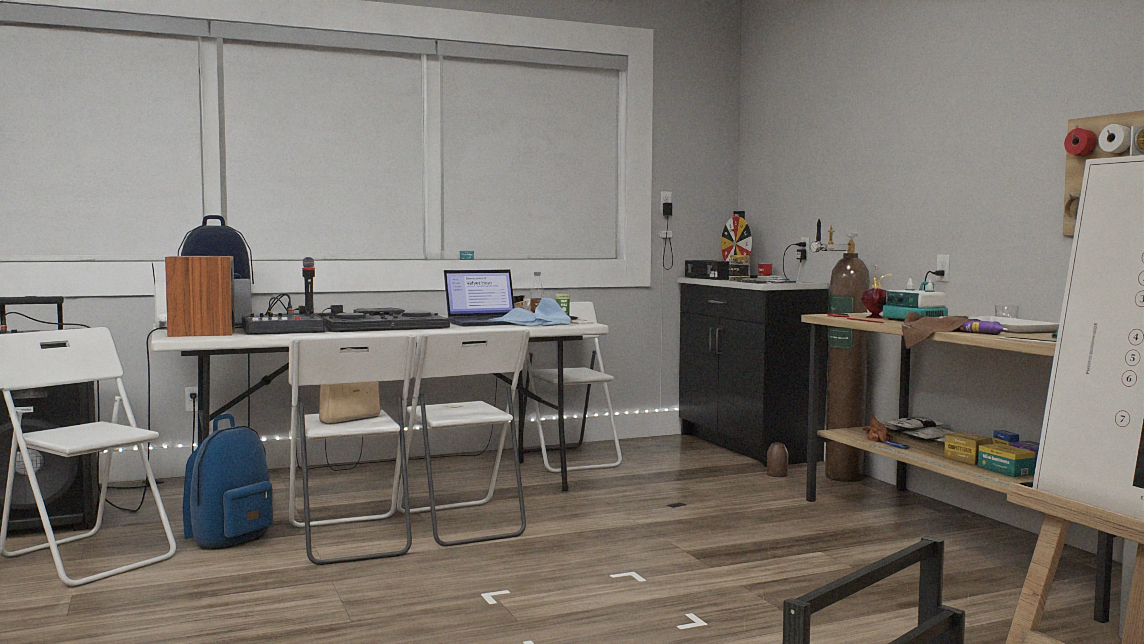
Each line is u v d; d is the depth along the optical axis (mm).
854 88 4624
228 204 4552
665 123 5364
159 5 4312
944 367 4140
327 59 4680
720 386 5085
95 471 3877
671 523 3818
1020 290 3762
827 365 4872
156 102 4389
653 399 5474
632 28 5218
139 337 4406
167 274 3624
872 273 4543
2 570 3246
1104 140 3334
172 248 4460
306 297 4244
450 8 4843
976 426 3985
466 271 4391
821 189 4876
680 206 5443
